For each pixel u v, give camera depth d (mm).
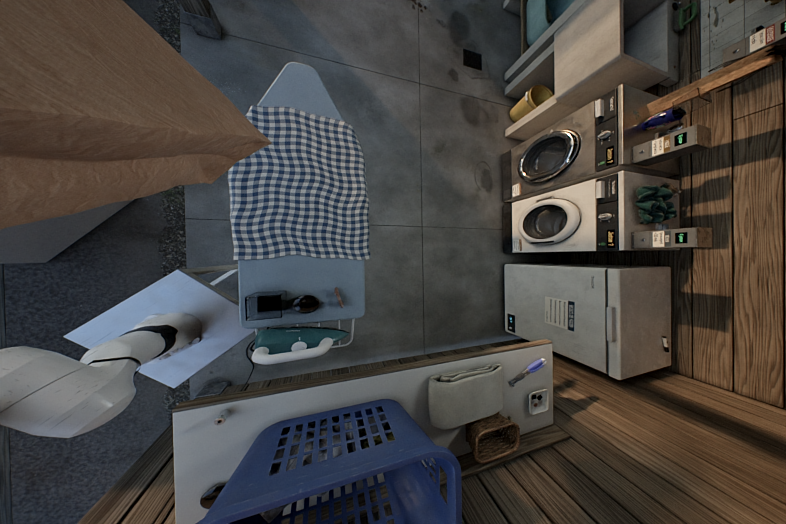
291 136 656
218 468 590
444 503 544
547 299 1578
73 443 1145
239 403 604
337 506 659
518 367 911
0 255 931
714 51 1230
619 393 1199
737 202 1176
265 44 1412
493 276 1972
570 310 1429
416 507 591
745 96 1147
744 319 1163
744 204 1156
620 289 1189
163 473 779
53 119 95
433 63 1779
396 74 1682
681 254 1365
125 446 1208
